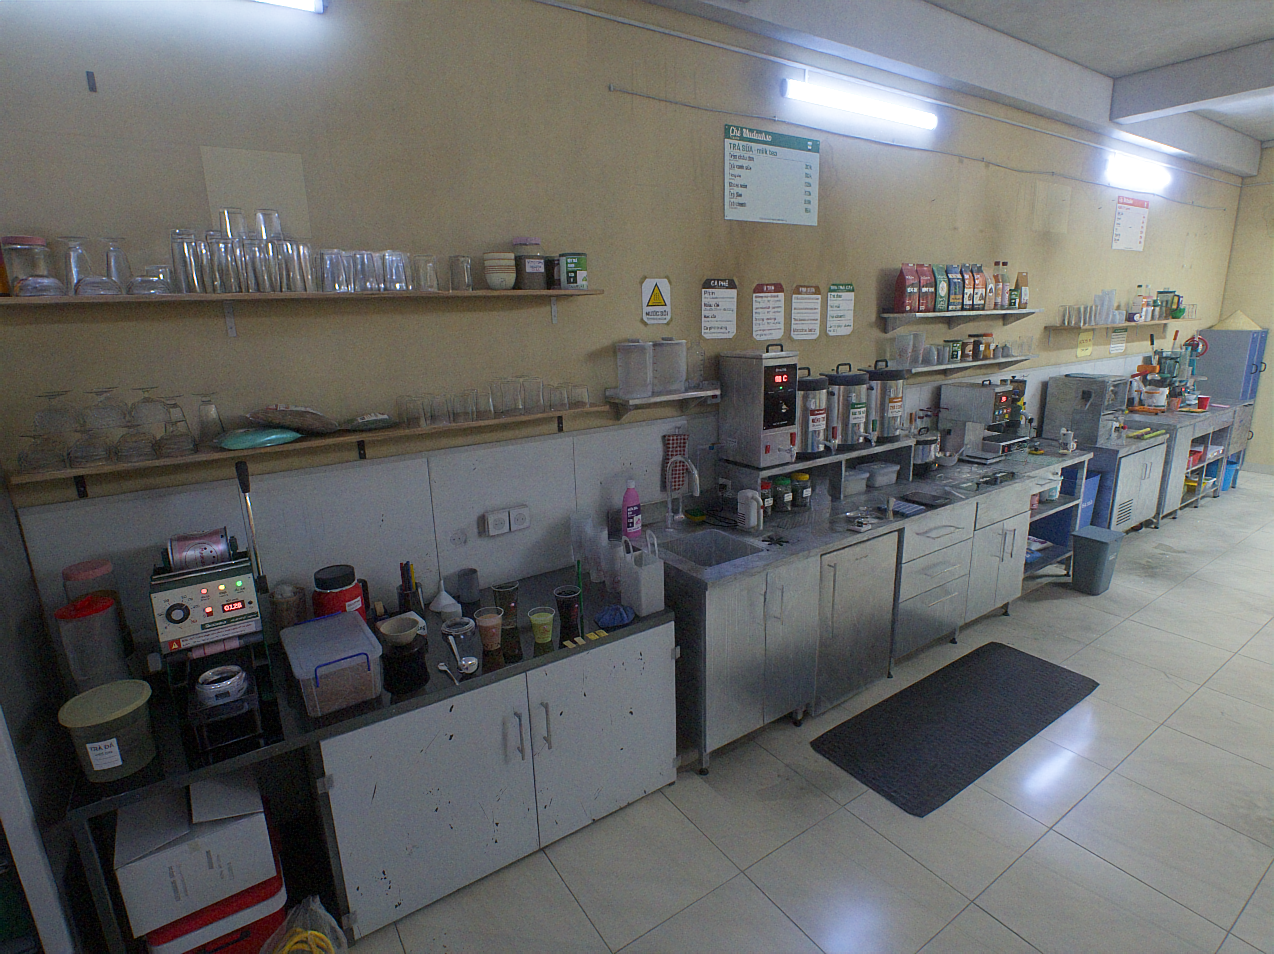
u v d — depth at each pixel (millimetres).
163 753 1656
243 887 1752
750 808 2426
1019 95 3883
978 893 2037
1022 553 3723
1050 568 4516
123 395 1881
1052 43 3845
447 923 1991
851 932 1924
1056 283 4766
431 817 1972
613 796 2372
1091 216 4885
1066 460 3979
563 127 2472
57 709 1818
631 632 2283
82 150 1733
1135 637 3555
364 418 2131
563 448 2712
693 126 2791
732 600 2456
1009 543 3611
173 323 1916
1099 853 2166
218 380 2006
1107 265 5175
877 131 3426
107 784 1545
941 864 2150
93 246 1783
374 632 2280
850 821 2348
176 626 1689
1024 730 2804
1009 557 3642
